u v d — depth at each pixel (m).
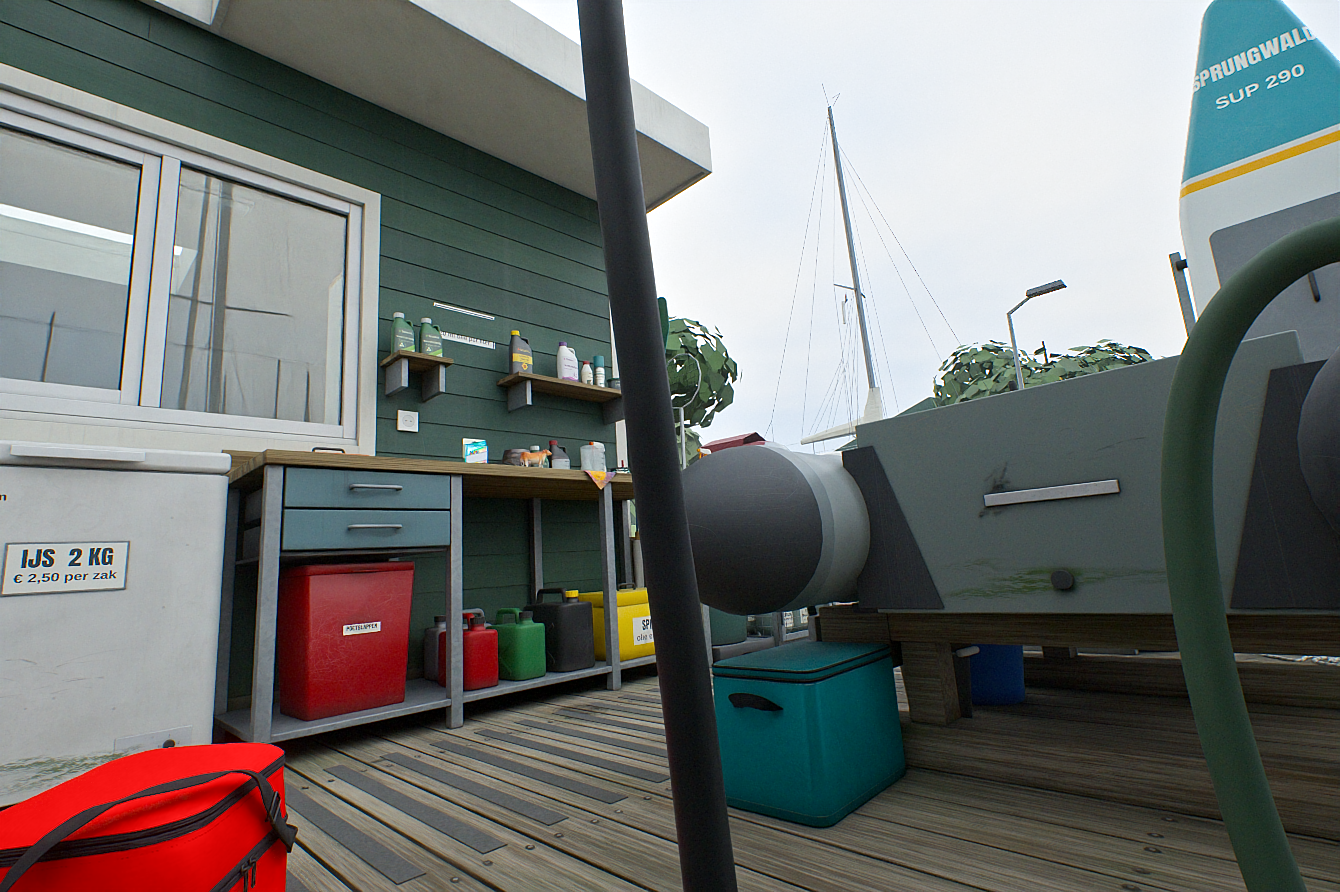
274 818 0.761
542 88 2.832
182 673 1.650
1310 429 0.683
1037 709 1.792
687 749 0.321
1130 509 0.992
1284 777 0.985
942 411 1.212
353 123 2.764
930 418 1.227
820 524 1.162
